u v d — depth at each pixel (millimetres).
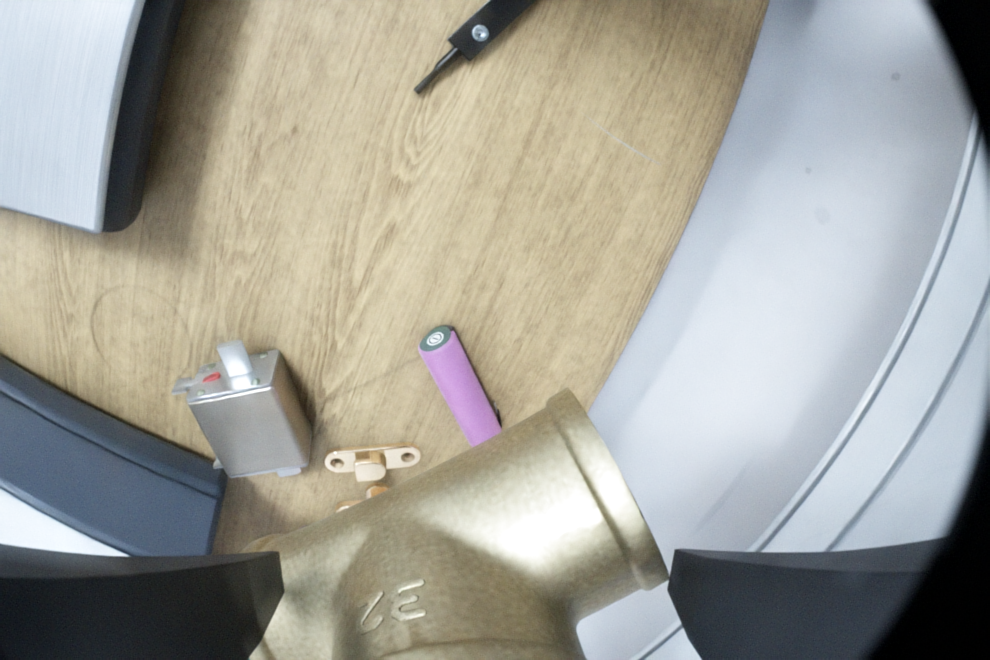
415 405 258
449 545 82
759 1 188
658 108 208
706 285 283
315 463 268
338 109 195
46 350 220
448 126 203
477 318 241
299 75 187
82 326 217
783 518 140
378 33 184
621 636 244
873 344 158
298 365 241
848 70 187
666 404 289
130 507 194
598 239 232
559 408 94
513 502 84
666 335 308
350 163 205
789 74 234
